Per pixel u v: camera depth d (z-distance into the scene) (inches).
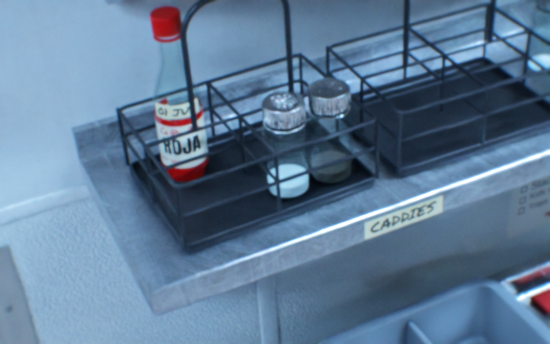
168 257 32.26
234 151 37.13
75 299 41.45
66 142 37.17
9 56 34.25
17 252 38.81
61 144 37.12
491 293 48.60
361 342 46.61
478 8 39.98
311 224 33.28
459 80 40.59
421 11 41.54
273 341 48.48
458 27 42.41
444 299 47.98
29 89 35.28
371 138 37.31
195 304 44.80
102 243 40.48
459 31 42.56
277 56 39.43
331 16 39.56
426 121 38.09
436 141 36.87
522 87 39.41
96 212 39.49
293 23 38.91
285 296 47.24
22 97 35.33
